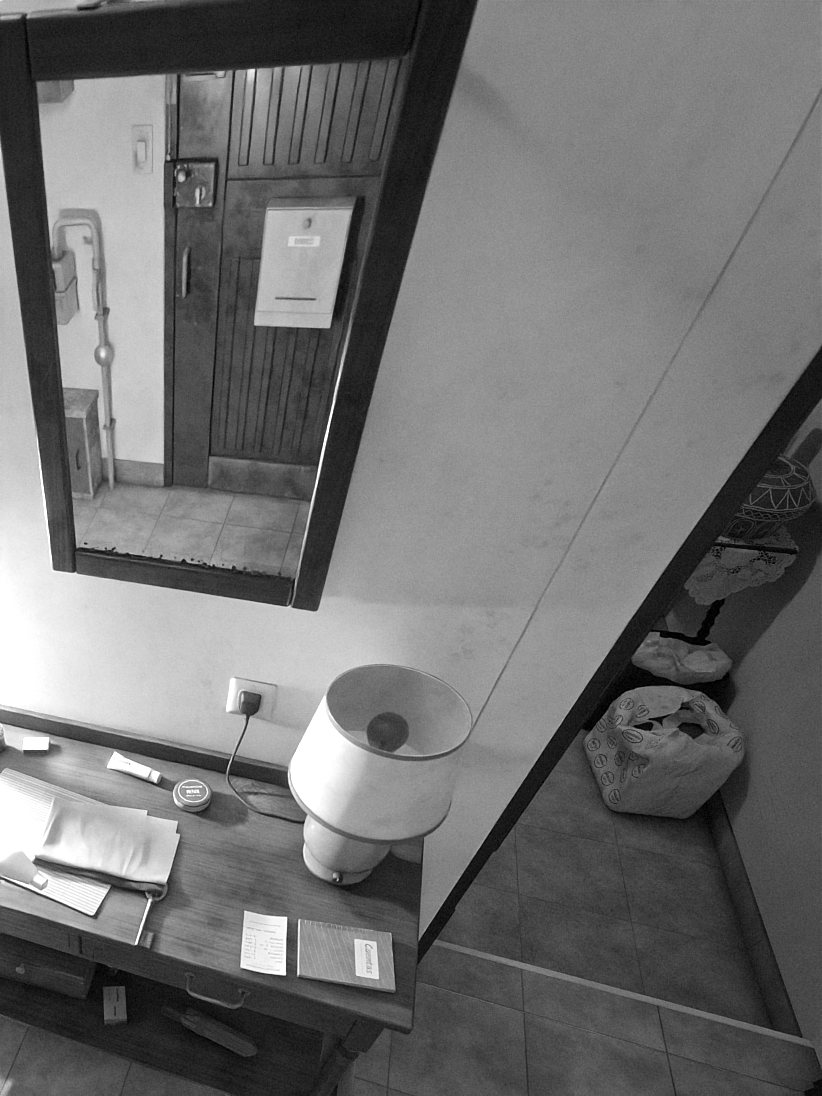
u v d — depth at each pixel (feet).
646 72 2.046
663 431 2.600
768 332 2.333
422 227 2.425
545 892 6.907
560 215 2.297
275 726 4.288
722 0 1.914
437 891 4.844
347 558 3.361
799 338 2.321
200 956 3.734
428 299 2.555
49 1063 6.016
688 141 2.109
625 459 2.698
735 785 7.164
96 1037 5.486
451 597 3.319
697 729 7.359
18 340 3.162
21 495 3.741
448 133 2.253
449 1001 5.589
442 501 3.027
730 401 2.482
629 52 2.031
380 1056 5.325
